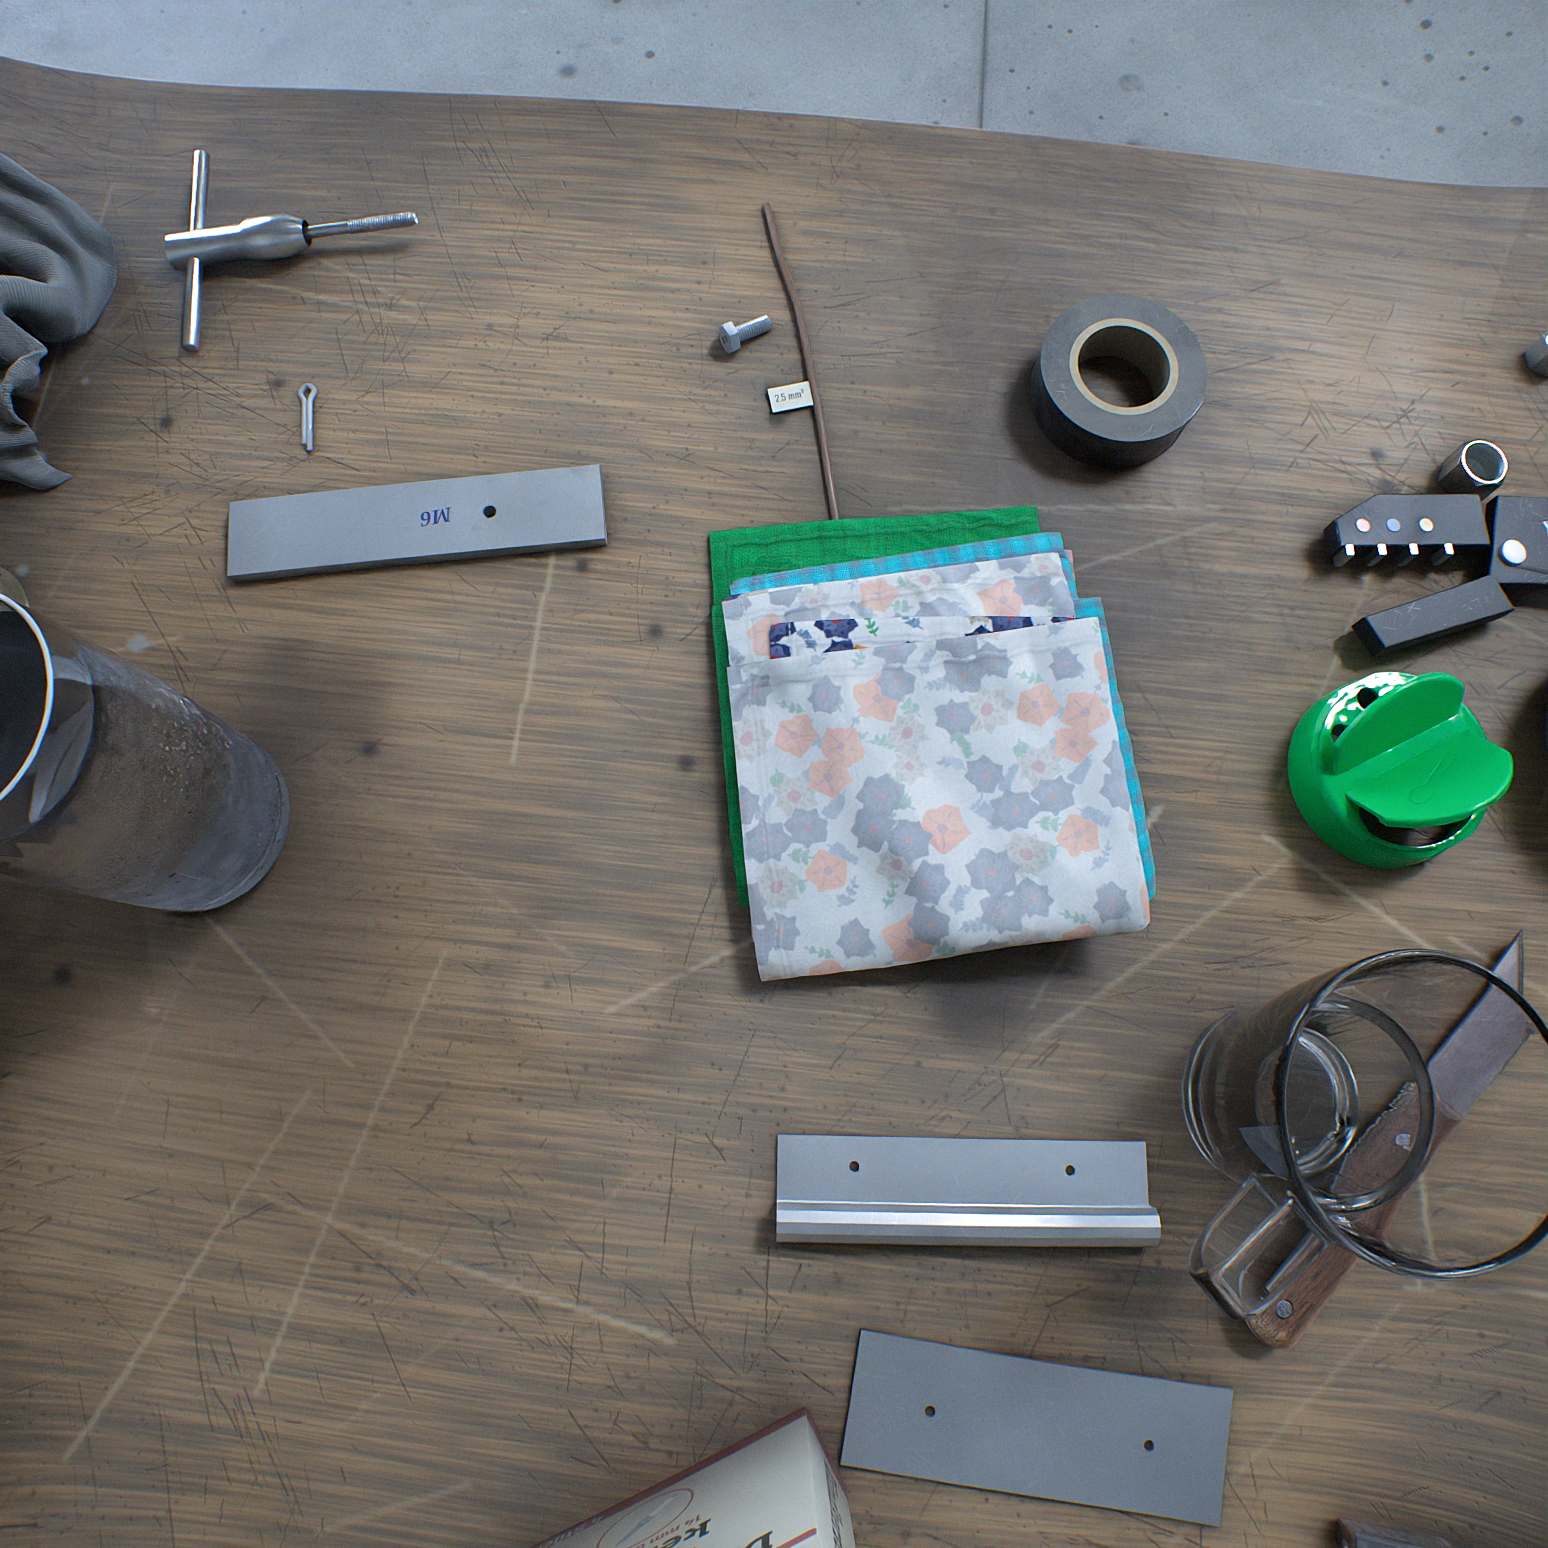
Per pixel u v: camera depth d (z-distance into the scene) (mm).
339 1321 340
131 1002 365
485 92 1565
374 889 374
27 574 404
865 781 362
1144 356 412
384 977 366
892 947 351
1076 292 428
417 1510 326
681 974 365
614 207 440
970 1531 323
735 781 374
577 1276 343
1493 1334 334
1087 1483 324
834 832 358
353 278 434
